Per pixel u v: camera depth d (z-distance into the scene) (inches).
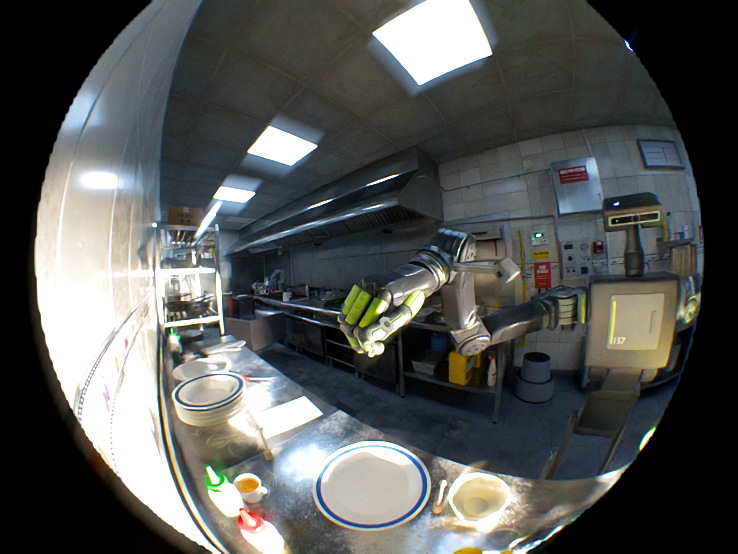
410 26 33.94
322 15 30.21
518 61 39.17
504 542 4.79
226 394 24.19
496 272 9.83
